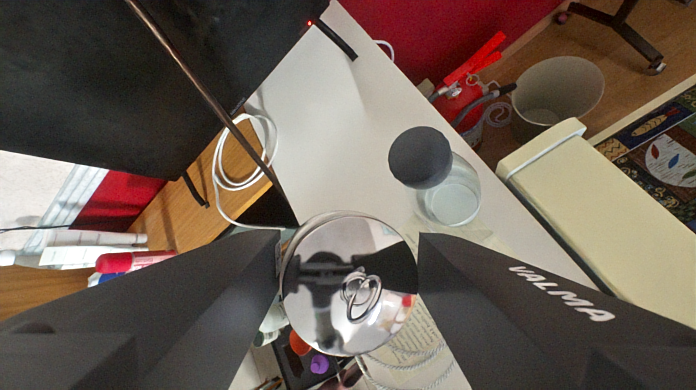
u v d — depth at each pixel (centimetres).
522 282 6.2
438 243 8.9
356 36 45.9
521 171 29.2
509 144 100.0
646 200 24.0
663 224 23.3
